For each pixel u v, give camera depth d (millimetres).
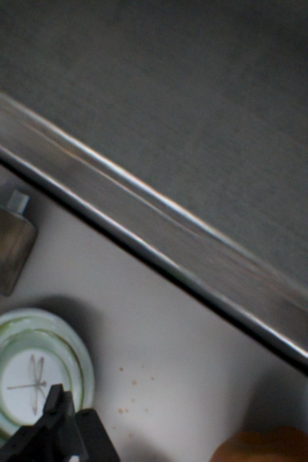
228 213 204
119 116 215
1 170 344
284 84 205
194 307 315
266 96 206
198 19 213
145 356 317
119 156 213
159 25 216
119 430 315
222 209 204
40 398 316
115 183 230
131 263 324
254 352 307
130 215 267
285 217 200
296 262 198
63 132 218
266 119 205
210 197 205
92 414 227
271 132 204
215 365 310
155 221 243
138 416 314
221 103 208
